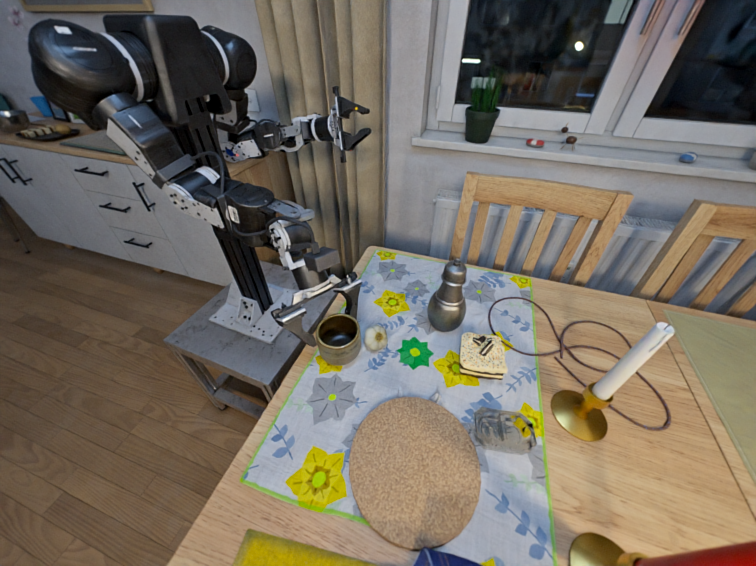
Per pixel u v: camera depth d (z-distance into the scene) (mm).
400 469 412
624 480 414
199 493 999
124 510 963
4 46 1618
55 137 1370
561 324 631
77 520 943
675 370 548
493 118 1086
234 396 1118
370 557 353
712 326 628
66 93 432
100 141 1345
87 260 1972
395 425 457
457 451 430
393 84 1134
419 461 420
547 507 389
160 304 1669
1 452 1090
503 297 690
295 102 1059
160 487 1011
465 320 636
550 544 362
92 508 966
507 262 1313
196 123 611
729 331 618
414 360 559
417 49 1042
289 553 353
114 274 1864
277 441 449
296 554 353
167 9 1226
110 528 928
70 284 1790
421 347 581
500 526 374
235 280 905
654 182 1065
